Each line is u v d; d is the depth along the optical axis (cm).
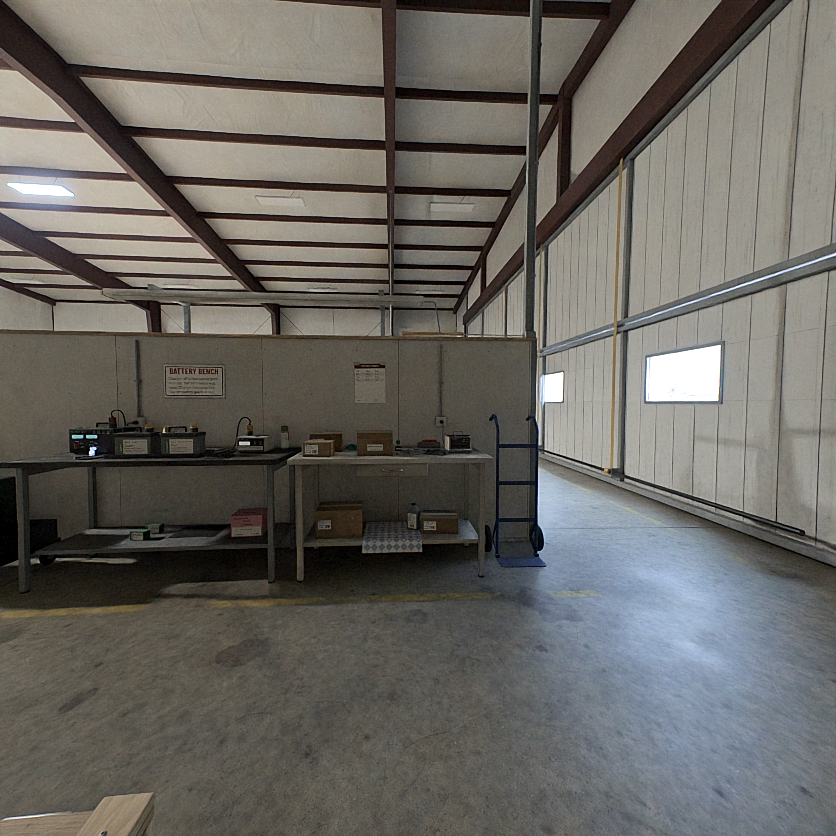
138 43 649.4
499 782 128.4
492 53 654.5
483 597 245.5
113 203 1096.5
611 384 588.7
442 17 592.8
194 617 224.3
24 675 180.4
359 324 1967.9
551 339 807.8
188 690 168.6
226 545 272.7
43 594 254.0
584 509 447.1
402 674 176.9
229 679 174.7
